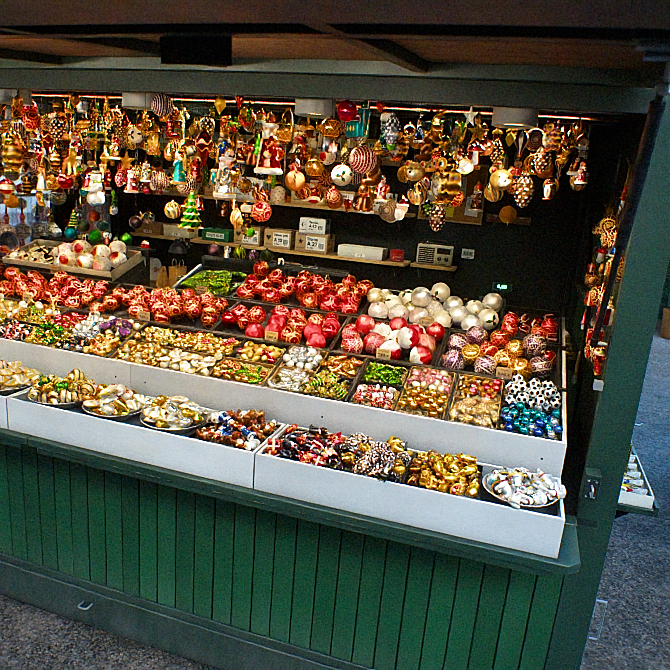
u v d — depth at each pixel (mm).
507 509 1510
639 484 1953
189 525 2131
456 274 4106
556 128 1561
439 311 2290
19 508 2369
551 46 1067
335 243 4315
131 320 2321
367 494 1618
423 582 1902
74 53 1681
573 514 1721
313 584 2026
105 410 1857
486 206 3959
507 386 1918
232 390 1974
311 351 2077
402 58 1219
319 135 2397
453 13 599
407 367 2057
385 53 1103
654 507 1848
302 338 2287
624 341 1579
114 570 2284
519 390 1858
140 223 2732
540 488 1575
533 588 1799
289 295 2523
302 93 1699
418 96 1608
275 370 2041
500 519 1521
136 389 2087
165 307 2400
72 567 2348
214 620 2187
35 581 2407
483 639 1881
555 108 1517
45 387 1935
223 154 1863
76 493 2261
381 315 2339
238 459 1717
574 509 1750
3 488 2375
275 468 1686
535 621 1816
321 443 1746
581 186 1959
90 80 1889
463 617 1886
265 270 2589
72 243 2950
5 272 2695
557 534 1485
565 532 1623
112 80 1866
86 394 1933
